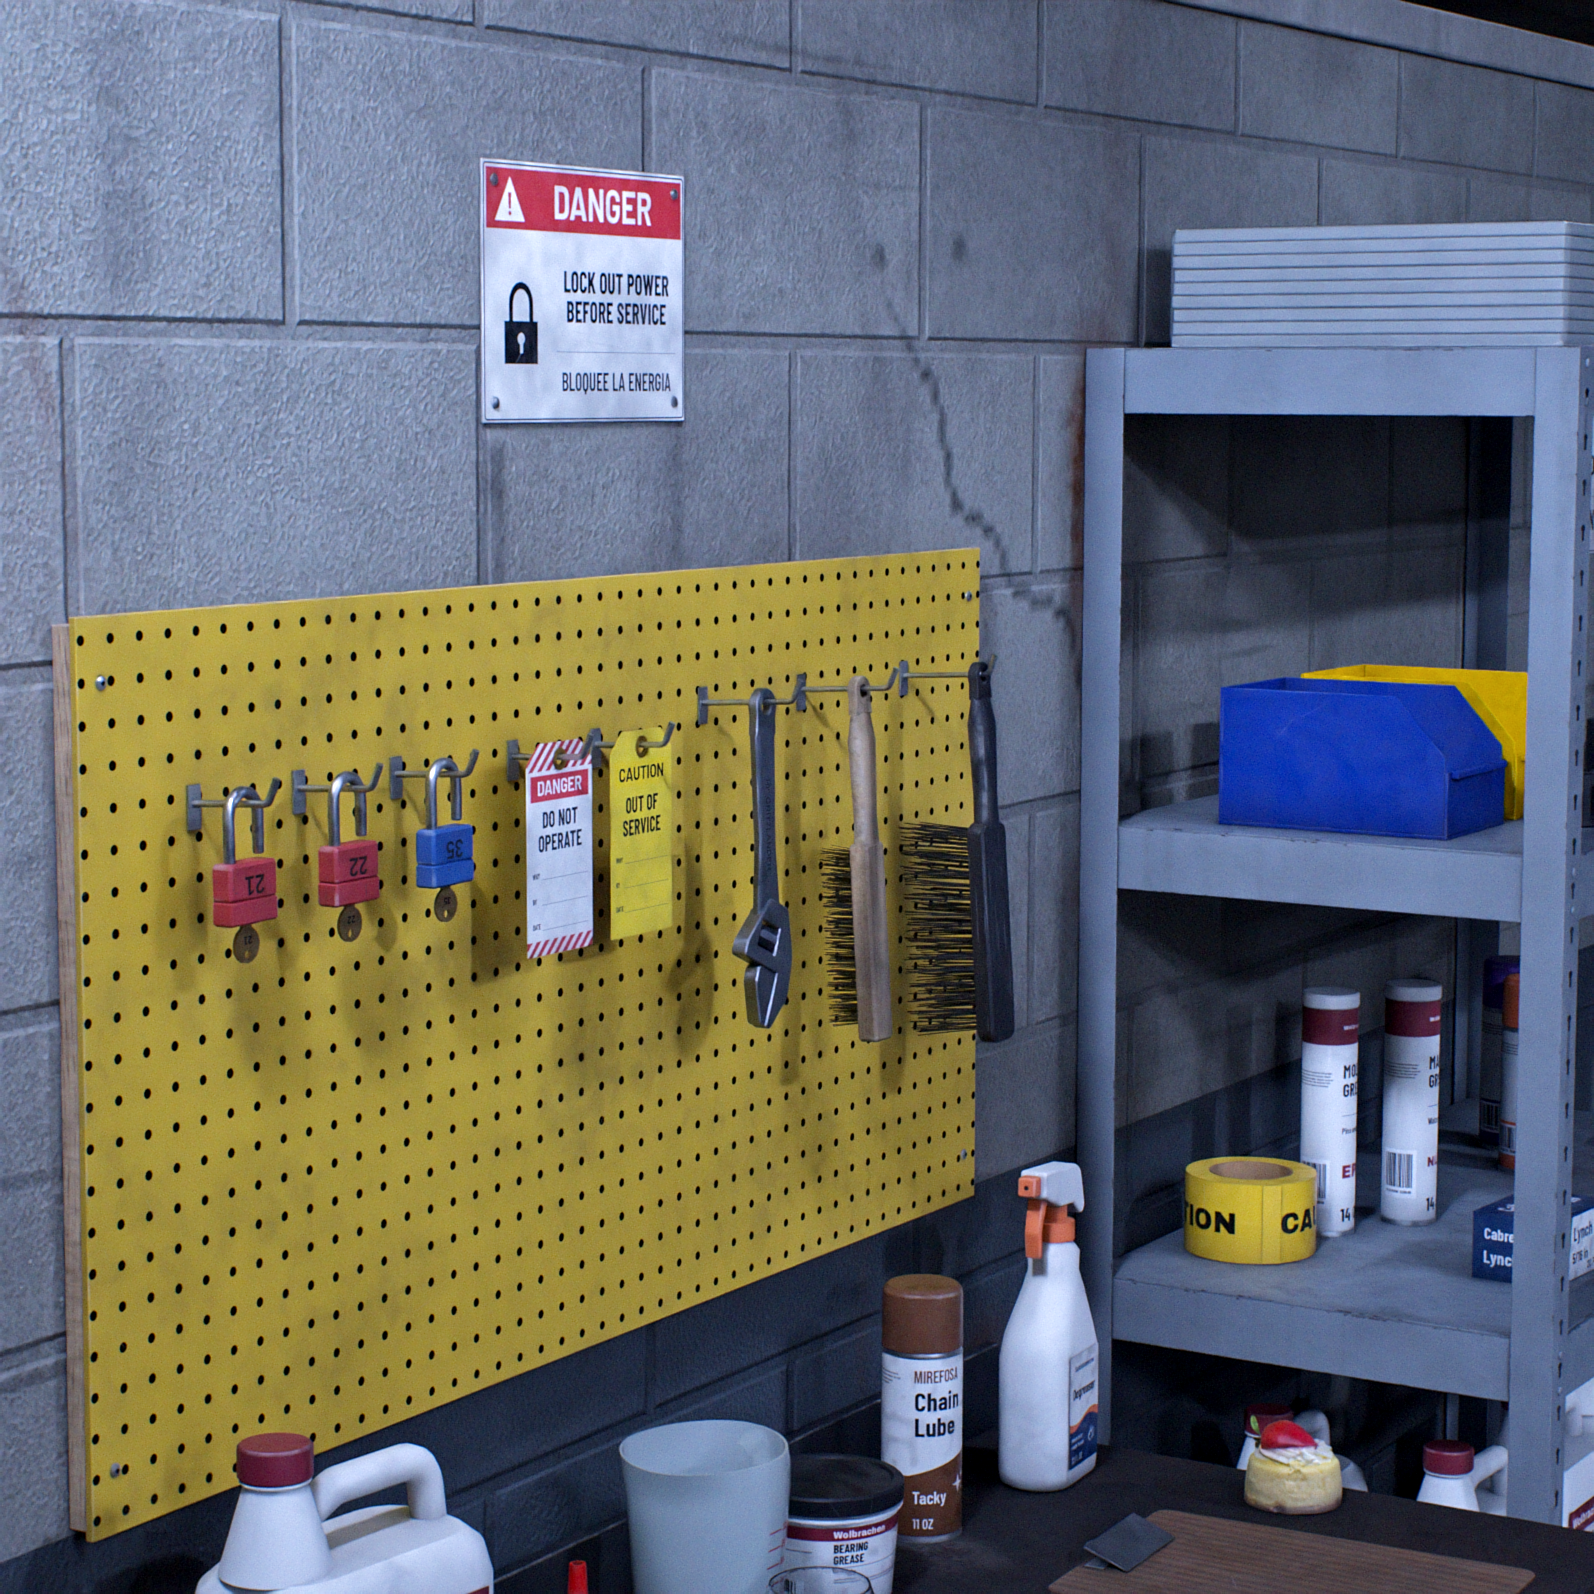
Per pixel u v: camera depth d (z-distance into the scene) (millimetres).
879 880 2773
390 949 2370
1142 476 3328
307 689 2281
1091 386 3211
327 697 2298
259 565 2267
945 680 2988
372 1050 2361
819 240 2816
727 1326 2800
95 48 2112
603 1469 2665
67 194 2100
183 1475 2226
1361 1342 3164
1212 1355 3585
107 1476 2167
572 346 2536
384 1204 2382
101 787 2124
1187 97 3359
